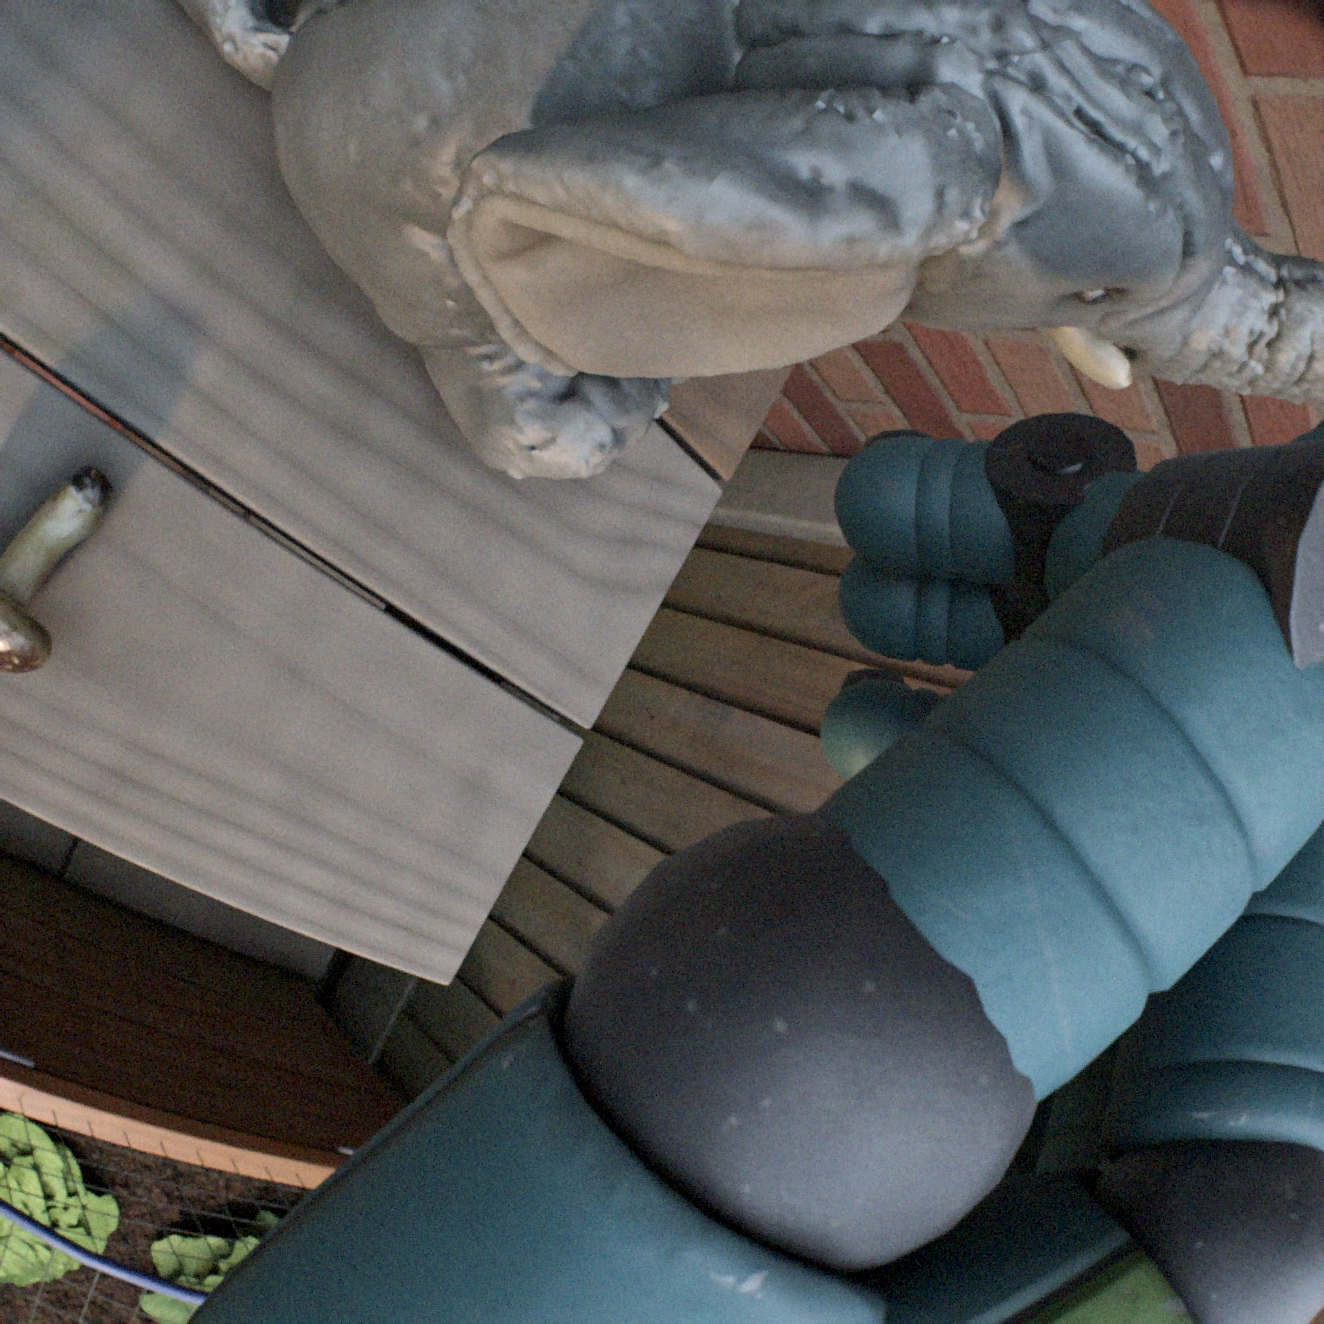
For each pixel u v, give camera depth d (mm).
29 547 204
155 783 255
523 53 165
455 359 252
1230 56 366
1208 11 348
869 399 947
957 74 132
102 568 233
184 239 225
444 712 317
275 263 245
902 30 135
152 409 233
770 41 147
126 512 234
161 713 253
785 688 1035
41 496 217
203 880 271
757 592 1128
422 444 291
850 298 174
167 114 210
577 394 258
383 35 171
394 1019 1158
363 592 1177
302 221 247
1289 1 308
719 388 365
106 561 233
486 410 261
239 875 279
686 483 364
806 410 1042
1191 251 160
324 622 283
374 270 214
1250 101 385
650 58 159
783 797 972
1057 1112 80
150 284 223
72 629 230
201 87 213
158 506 240
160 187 216
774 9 142
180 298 229
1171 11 363
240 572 261
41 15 174
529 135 131
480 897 343
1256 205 450
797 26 142
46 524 207
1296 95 359
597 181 123
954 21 131
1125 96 130
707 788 1029
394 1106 972
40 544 206
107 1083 637
